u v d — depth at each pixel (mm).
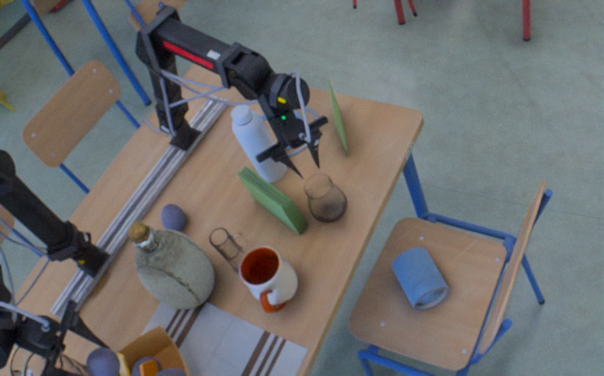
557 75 2488
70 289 900
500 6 2899
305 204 1130
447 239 1381
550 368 1497
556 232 1875
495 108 2346
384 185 1171
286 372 840
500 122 2284
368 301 1243
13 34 2873
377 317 1210
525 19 2582
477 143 2201
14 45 2803
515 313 1644
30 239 1753
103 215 1078
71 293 903
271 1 3019
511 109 2338
